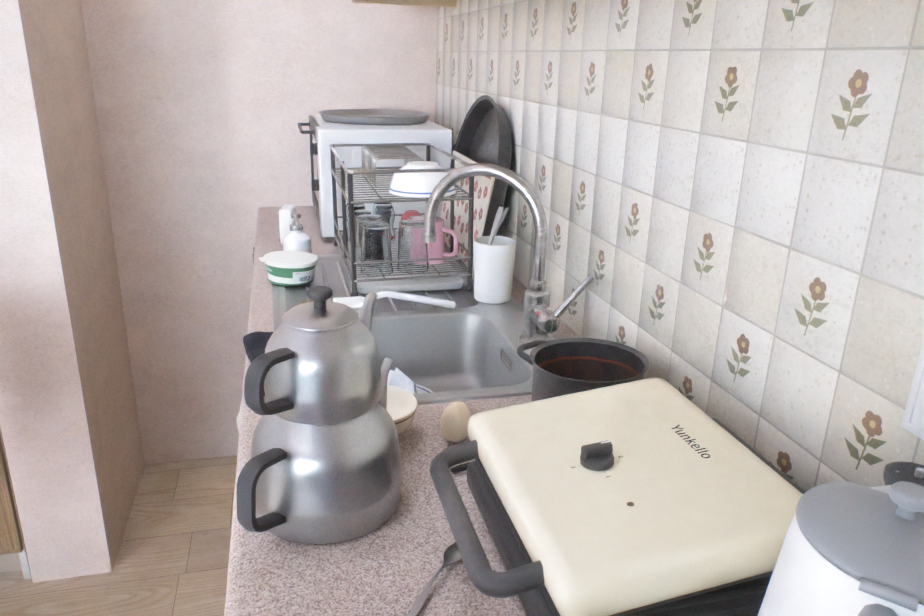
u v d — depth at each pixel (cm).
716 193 88.5
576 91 127.5
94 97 214.6
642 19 103.6
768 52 77.8
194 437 257.3
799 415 76.3
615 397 80.1
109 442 208.9
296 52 224.4
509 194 168.0
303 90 228.6
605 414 76.8
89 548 199.0
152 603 191.8
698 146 91.9
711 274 90.5
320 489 72.0
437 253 160.8
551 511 62.2
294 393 70.8
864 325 67.0
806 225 73.7
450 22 213.5
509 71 162.9
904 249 62.2
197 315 243.4
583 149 126.0
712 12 87.1
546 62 140.7
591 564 55.7
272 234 201.3
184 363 247.6
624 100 110.3
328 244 192.3
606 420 75.7
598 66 118.4
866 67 65.0
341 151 186.5
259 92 225.5
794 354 76.5
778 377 79.2
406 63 233.7
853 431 69.0
